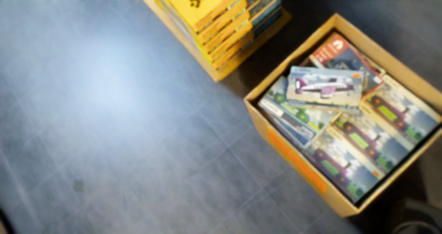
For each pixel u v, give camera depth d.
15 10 2.080
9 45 2.020
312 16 1.663
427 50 1.508
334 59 1.164
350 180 1.095
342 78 1.101
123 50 1.843
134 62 1.809
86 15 1.956
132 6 1.904
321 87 1.108
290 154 1.222
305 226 1.431
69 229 1.648
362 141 1.116
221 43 1.409
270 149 1.543
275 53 1.654
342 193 1.118
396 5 1.588
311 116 1.132
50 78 1.897
